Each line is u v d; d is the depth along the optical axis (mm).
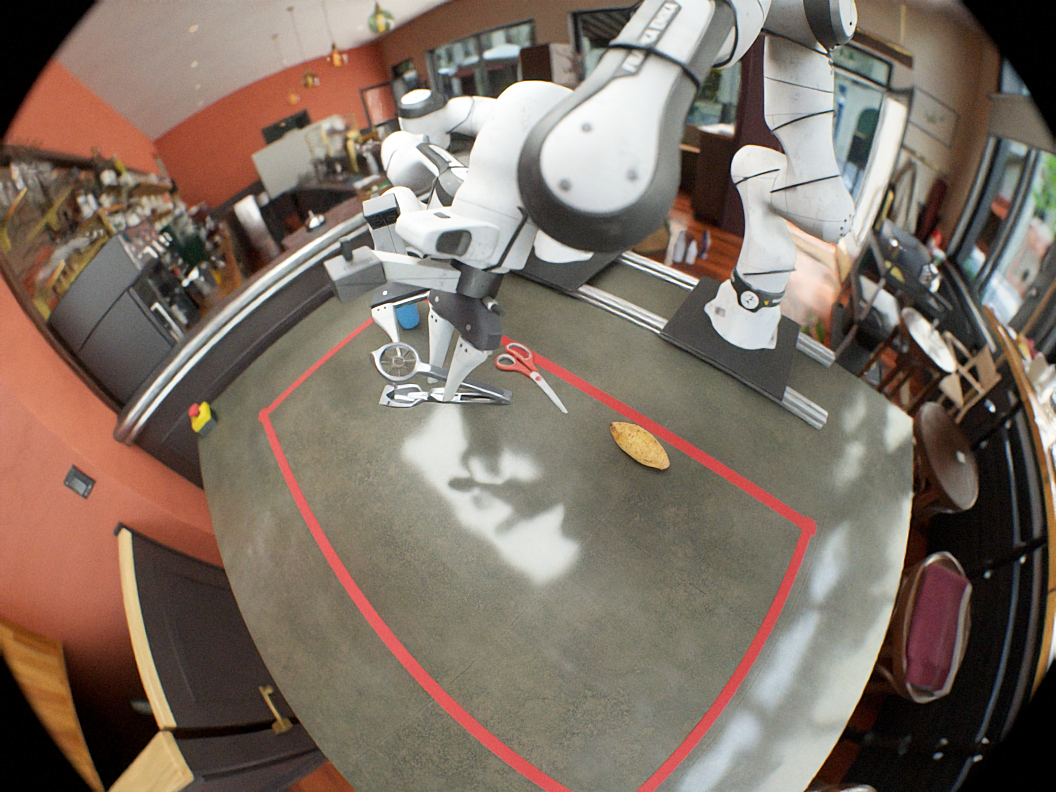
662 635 358
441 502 515
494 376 664
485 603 414
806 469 462
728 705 270
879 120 1193
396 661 361
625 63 121
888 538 337
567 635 377
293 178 3693
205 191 3474
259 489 549
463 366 337
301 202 3108
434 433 597
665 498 480
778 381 541
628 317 715
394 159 542
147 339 563
